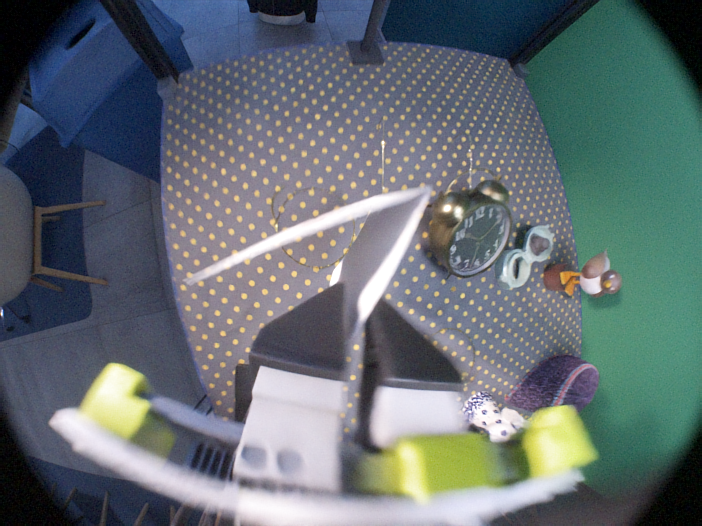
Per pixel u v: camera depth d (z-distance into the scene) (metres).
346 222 0.353
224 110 0.324
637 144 0.233
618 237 0.323
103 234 0.976
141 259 1.024
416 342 0.080
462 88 0.394
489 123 0.400
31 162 0.807
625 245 0.309
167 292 1.049
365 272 0.129
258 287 0.332
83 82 0.310
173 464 0.999
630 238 0.295
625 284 0.317
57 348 0.870
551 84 0.363
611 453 0.298
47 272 0.617
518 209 0.405
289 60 0.341
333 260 0.349
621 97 0.227
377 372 0.071
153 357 1.021
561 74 0.327
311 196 0.345
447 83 0.388
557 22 0.251
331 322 0.080
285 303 0.337
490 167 0.396
